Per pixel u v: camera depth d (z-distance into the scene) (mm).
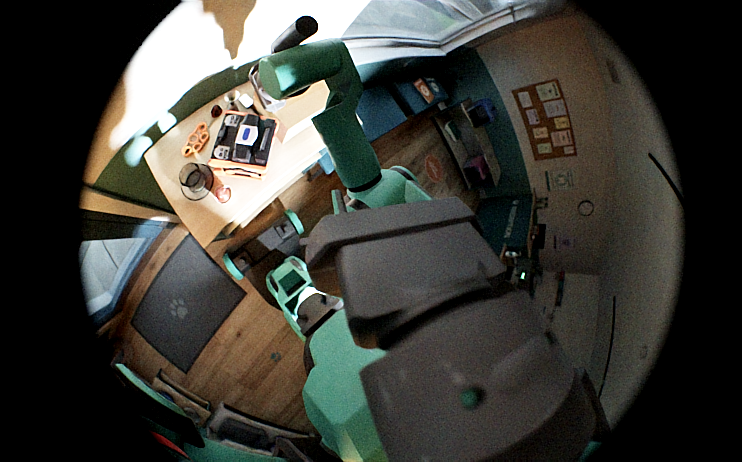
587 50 570
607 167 1308
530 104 1656
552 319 2487
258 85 222
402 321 67
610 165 1252
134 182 245
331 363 238
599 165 1402
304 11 260
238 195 439
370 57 840
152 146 240
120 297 361
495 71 1641
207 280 948
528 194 2584
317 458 132
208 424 612
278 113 408
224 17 125
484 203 3164
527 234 2094
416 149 2204
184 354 734
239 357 1032
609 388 513
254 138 349
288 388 1244
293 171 900
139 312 529
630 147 655
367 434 139
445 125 2459
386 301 71
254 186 468
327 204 1537
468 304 66
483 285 71
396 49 971
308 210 1439
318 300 497
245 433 786
